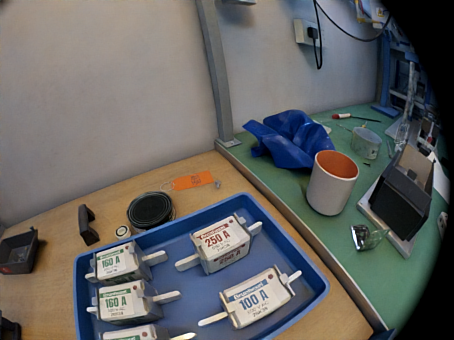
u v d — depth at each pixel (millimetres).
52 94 287
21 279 225
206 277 219
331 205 206
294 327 134
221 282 209
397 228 129
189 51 343
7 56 177
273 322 147
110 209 371
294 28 353
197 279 219
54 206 431
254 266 216
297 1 290
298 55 413
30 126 298
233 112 467
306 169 323
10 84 219
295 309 150
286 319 142
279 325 137
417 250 92
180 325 168
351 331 91
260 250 233
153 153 459
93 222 346
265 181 322
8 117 256
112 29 260
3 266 210
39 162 352
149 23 278
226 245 201
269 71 425
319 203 222
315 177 220
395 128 358
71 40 238
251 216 283
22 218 401
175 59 346
